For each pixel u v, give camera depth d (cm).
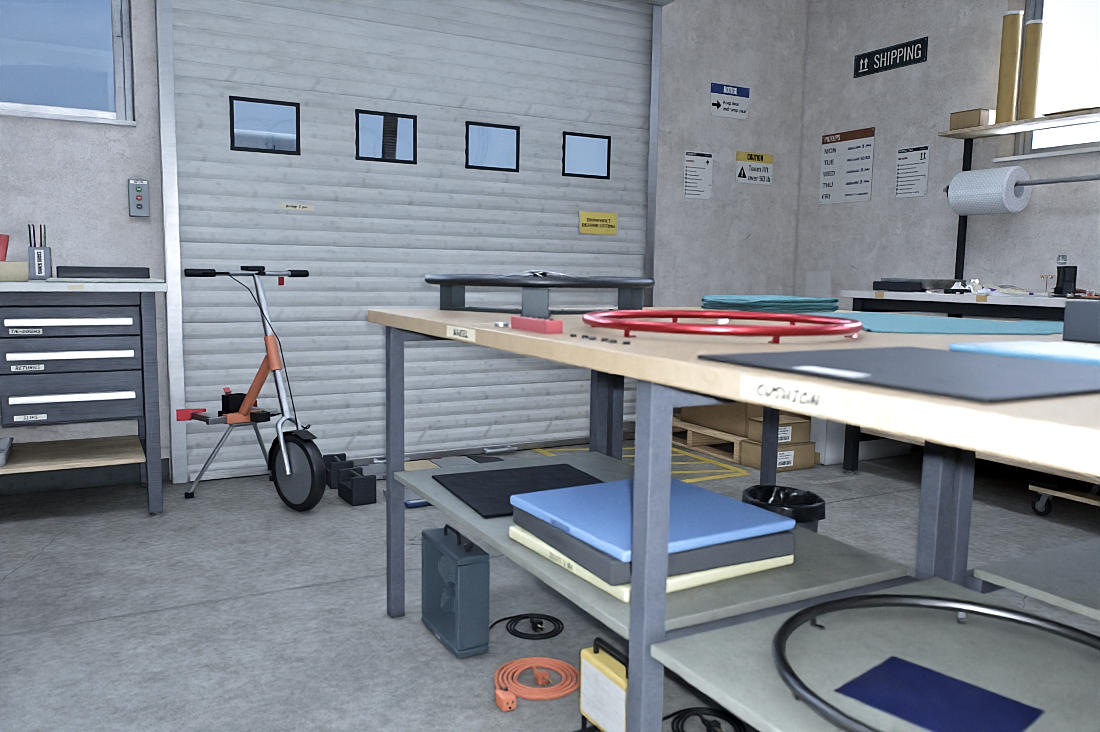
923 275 469.3
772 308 251.1
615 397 265.7
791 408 94.0
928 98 462.1
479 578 213.4
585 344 134.0
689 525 157.5
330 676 203.6
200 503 348.2
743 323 196.8
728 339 149.0
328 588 259.0
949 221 454.0
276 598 250.5
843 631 133.5
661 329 144.4
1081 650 128.2
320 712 187.1
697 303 518.6
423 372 431.7
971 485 162.4
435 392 435.1
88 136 355.7
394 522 235.0
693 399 128.4
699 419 475.8
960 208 423.0
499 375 452.5
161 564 277.1
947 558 161.3
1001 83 405.8
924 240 467.9
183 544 297.1
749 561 156.6
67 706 187.8
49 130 348.9
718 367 105.0
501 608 246.1
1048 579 158.2
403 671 206.7
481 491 210.4
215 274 334.7
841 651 126.4
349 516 333.8
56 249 354.7
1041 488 347.7
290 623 233.2
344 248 406.9
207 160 375.5
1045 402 80.2
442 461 419.7
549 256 459.9
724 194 519.3
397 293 421.9
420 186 422.0
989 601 146.9
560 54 453.0
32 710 185.8
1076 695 114.3
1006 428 72.1
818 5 527.2
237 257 384.1
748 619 142.0
